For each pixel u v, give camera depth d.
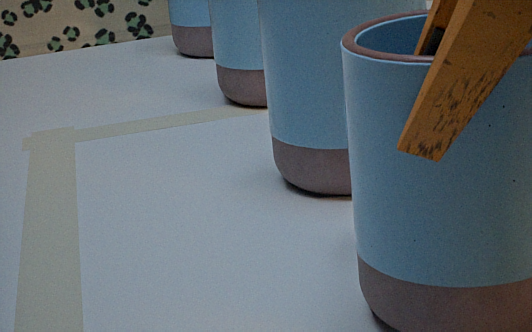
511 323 0.343
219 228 0.479
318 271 0.425
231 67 0.654
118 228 0.491
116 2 0.893
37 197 0.543
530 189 0.328
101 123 0.666
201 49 0.802
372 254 0.357
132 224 0.494
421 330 0.351
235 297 0.410
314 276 0.420
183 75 0.765
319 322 0.383
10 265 0.461
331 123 0.481
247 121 0.637
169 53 0.841
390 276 0.352
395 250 0.346
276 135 0.507
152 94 0.722
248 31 0.637
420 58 0.317
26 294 0.430
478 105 0.297
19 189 0.559
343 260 0.432
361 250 0.366
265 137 0.602
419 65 0.316
